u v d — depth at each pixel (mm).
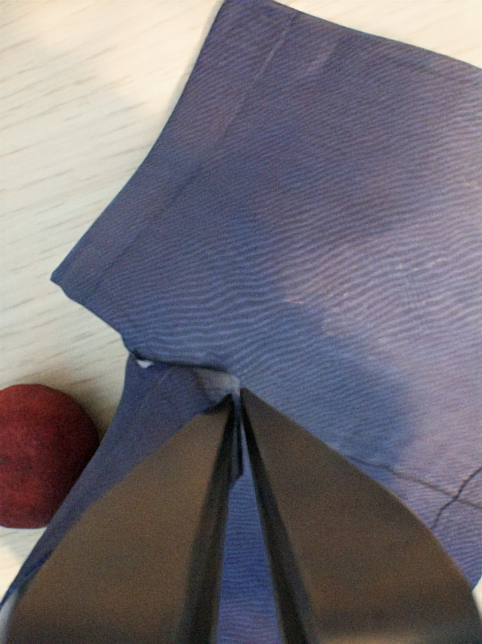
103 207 190
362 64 160
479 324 138
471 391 146
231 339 136
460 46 170
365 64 160
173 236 152
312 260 136
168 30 182
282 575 104
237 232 145
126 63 184
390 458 161
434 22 170
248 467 180
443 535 177
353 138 149
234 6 176
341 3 174
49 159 191
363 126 150
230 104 171
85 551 75
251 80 170
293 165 151
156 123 185
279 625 103
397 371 139
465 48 170
